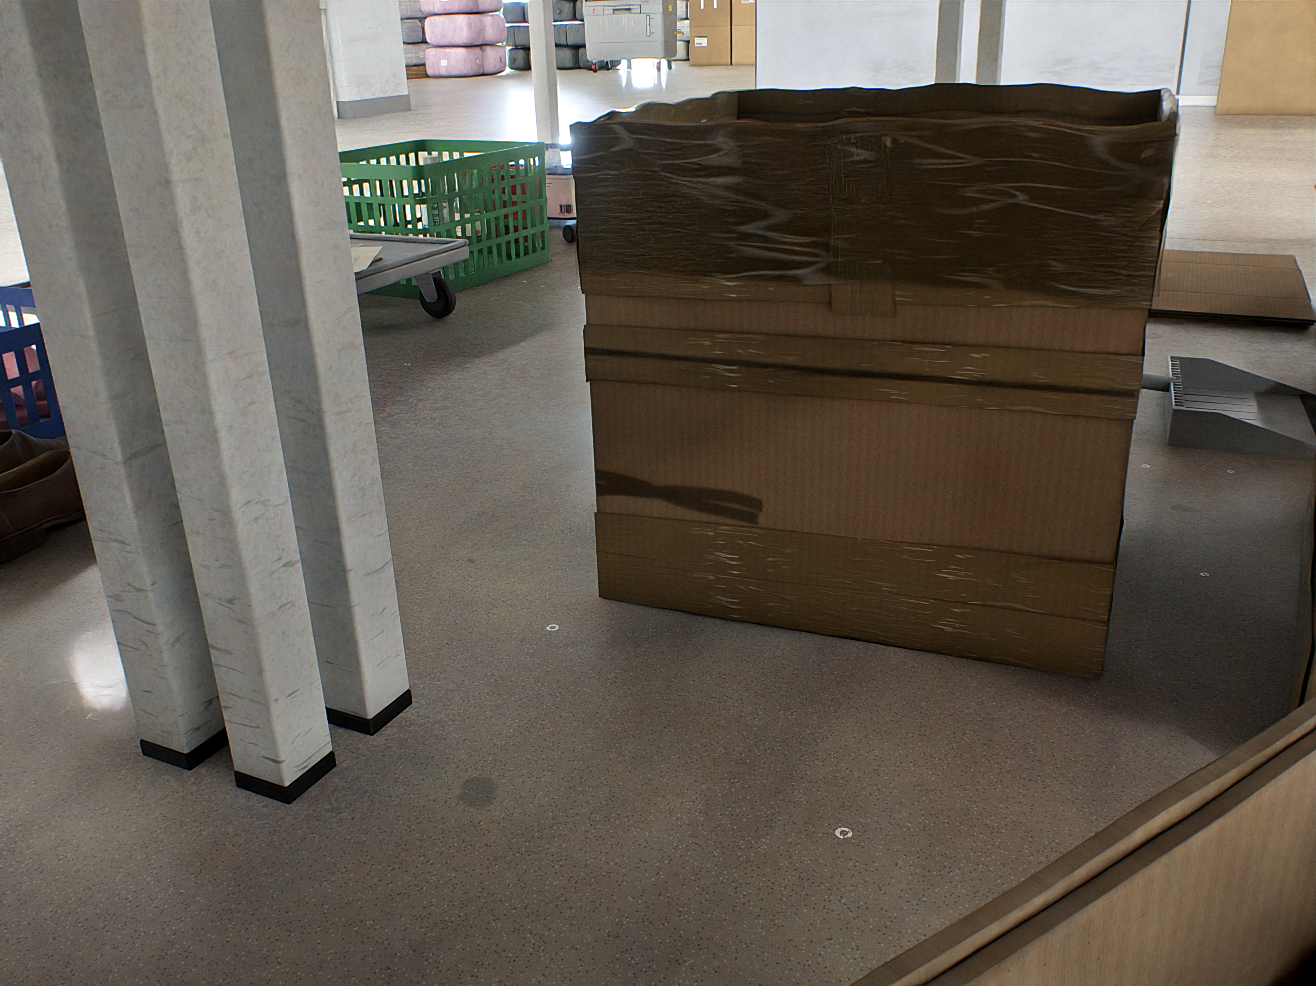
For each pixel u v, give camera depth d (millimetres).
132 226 663
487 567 1141
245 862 746
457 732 877
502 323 2068
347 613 837
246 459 717
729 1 12468
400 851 752
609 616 1040
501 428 1532
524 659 974
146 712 837
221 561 736
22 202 698
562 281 2387
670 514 1009
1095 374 827
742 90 1241
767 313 905
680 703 904
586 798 797
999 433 872
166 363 692
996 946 248
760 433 946
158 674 813
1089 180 780
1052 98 1129
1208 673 919
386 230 2243
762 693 914
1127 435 836
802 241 870
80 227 695
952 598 934
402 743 865
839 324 885
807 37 6761
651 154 891
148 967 663
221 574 741
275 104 699
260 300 763
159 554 786
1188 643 963
